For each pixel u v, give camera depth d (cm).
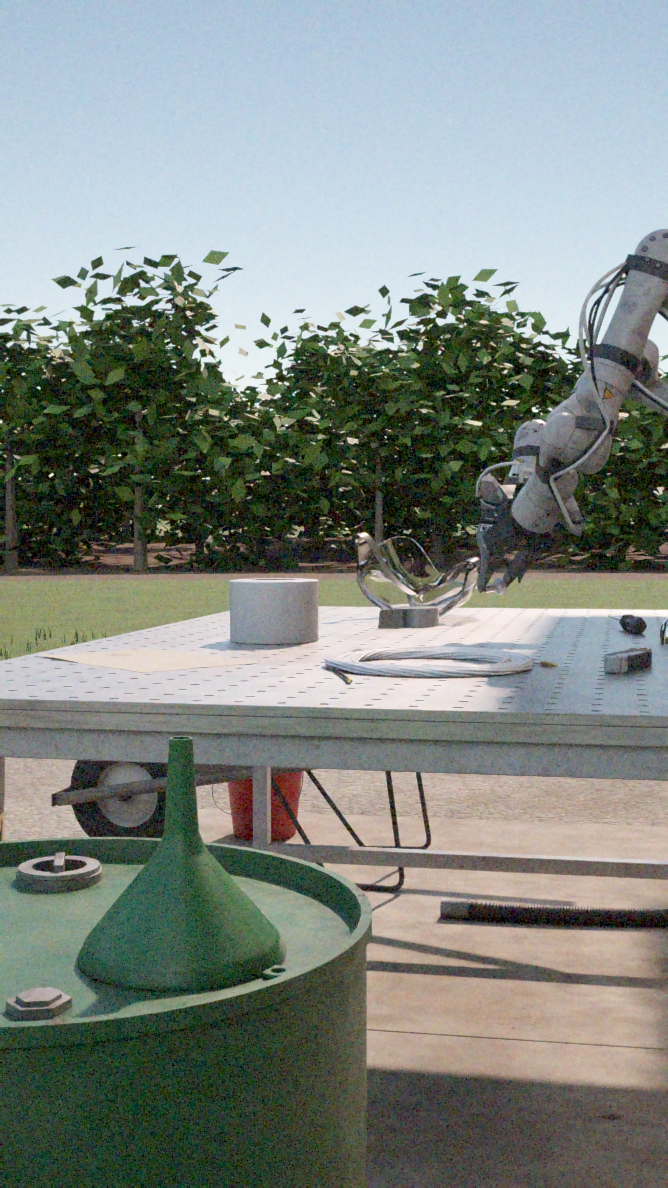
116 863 120.4
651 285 204.2
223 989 87.5
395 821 375.3
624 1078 247.8
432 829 452.9
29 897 109.3
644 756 144.4
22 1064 76.6
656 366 269.9
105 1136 77.9
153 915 90.0
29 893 110.5
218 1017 80.4
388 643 230.8
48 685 171.0
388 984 299.7
